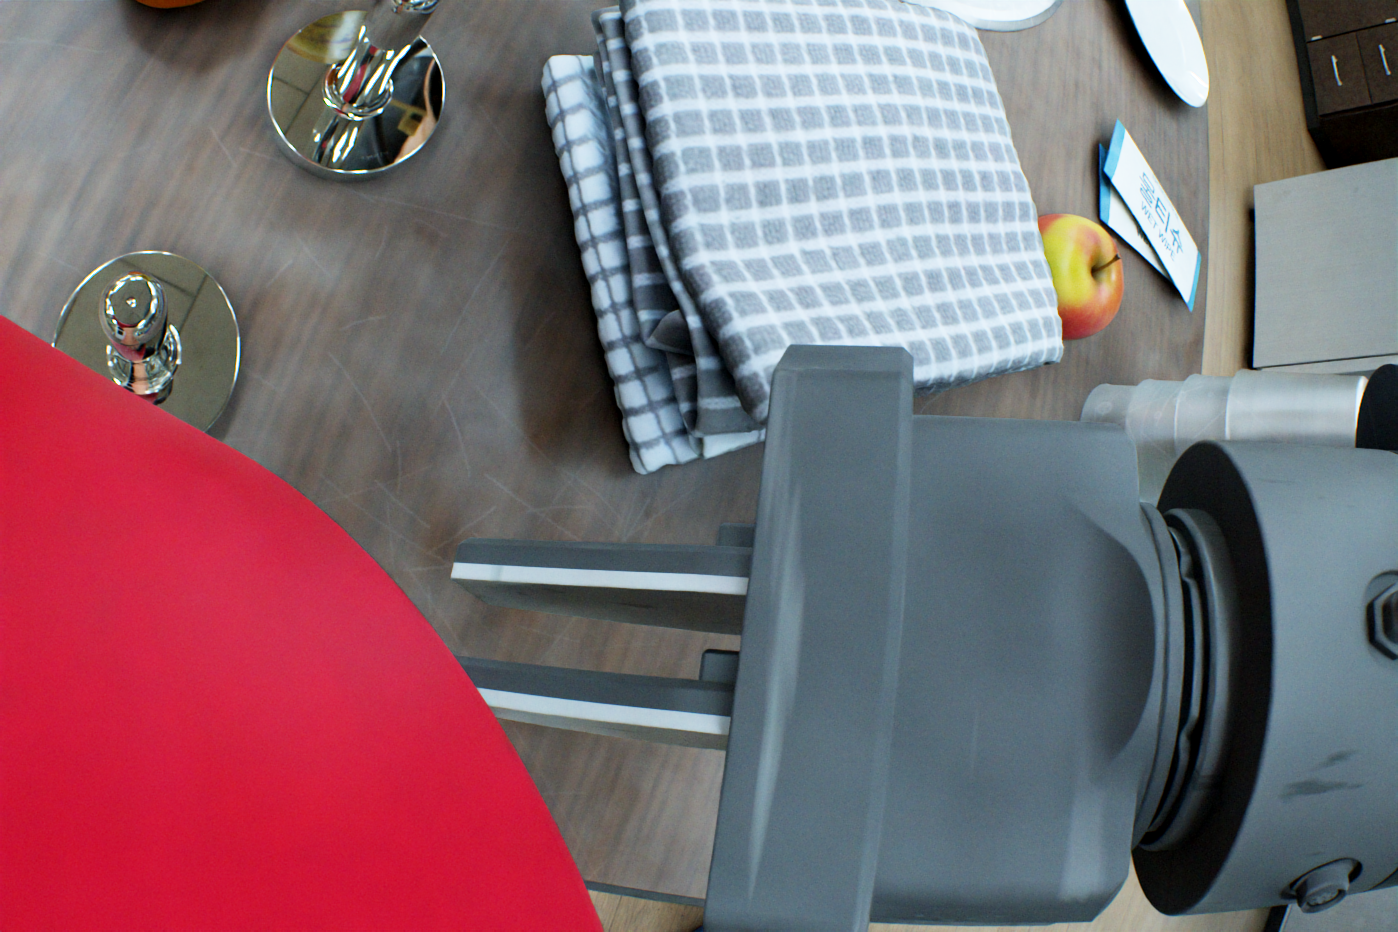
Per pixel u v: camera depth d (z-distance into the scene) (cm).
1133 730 11.3
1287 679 9.8
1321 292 200.1
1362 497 10.8
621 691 14.8
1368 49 268.8
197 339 21.4
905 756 12.4
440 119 26.3
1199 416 38.0
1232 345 216.2
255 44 22.8
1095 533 13.0
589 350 28.9
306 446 23.9
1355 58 275.2
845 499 14.0
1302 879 10.2
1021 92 43.4
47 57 18.9
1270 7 301.0
